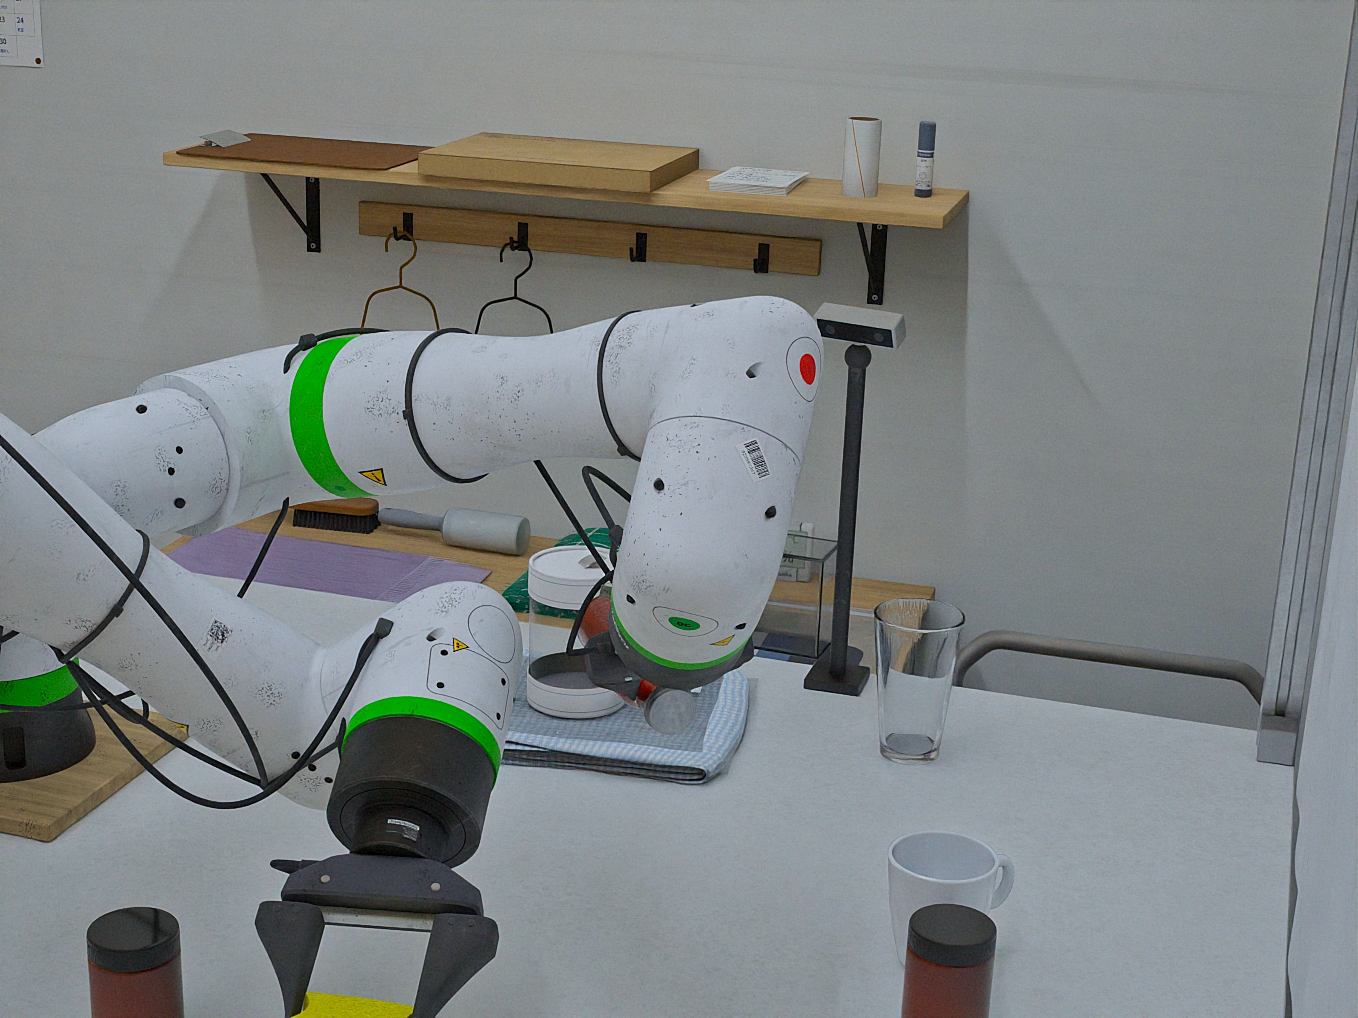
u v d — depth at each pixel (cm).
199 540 292.3
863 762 197.3
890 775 194.7
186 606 134.9
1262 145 262.3
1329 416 192.9
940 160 274.4
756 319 131.3
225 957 158.4
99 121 307.7
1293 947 160.3
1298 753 284.8
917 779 194.1
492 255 296.4
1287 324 268.1
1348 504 174.2
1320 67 257.6
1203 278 269.4
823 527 294.6
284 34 295.3
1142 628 285.7
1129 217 269.7
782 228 283.2
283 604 232.4
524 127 289.3
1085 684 290.5
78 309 318.4
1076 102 267.3
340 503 303.4
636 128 284.8
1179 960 163.3
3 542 126.2
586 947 162.0
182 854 174.2
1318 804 154.2
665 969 159.2
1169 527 280.5
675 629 129.4
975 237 276.2
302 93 297.2
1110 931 167.4
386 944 161.2
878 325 201.3
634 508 128.7
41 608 129.4
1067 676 290.9
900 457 288.2
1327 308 190.1
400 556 289.7
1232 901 173.0
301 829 179.5
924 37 270.2
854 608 280.5
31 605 129.1
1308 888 155.0
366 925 124.7
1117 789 193.5
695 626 128.1
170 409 145.3
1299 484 195.6
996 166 272.6
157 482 141.7
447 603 135.4
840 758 198.0
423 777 125.3
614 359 135.1
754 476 127.3
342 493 153.4
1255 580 279.3
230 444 147.0
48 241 316.3
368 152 285.5
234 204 305.5
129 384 319.8
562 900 169.1
